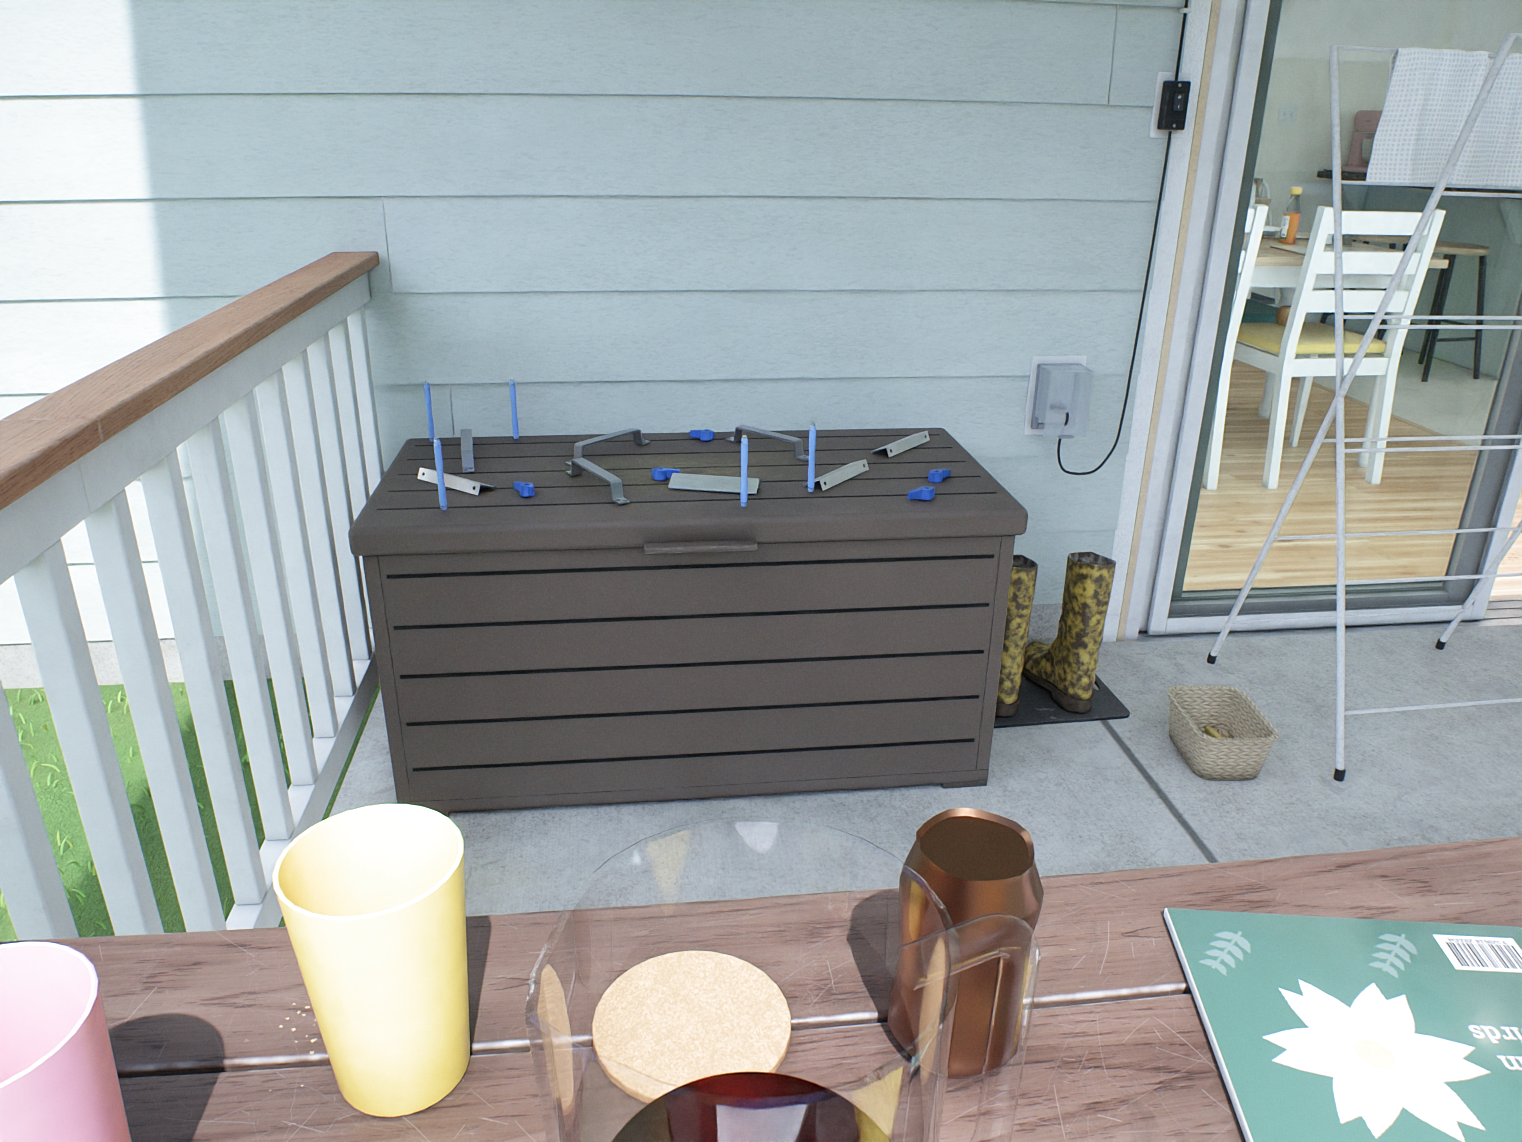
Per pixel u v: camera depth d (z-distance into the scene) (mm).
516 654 1780
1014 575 2084
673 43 1943
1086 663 2187
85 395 992
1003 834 503
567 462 1962
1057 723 2207
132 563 1038
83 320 2003
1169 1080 514
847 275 2142
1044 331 2238
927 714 1922
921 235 2132
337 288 1723
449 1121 488
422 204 2000
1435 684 2378
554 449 2048
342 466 1826
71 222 1935
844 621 1829
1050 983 573
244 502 1422
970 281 2176
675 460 1994
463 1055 506
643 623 1785
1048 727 2194
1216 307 2278
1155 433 2362
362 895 512
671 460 1993
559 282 2081
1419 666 2457
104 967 570
